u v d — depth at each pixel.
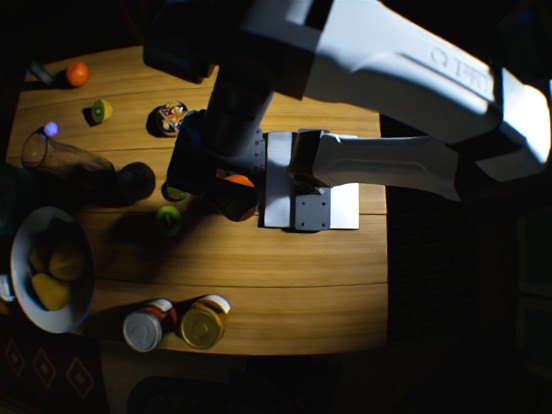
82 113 0.553
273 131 0.548
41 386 1.069
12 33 1.419
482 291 1.258
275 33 0.129
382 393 1.166
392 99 0.160
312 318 0.507
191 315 0.397
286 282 0.516
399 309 1.231
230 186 0.282
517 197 0.171
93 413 1.073
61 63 0.574
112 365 1.134
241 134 0.252
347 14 0.136
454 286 1.255
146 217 0.524
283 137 0.546
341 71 0.140
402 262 1.266
